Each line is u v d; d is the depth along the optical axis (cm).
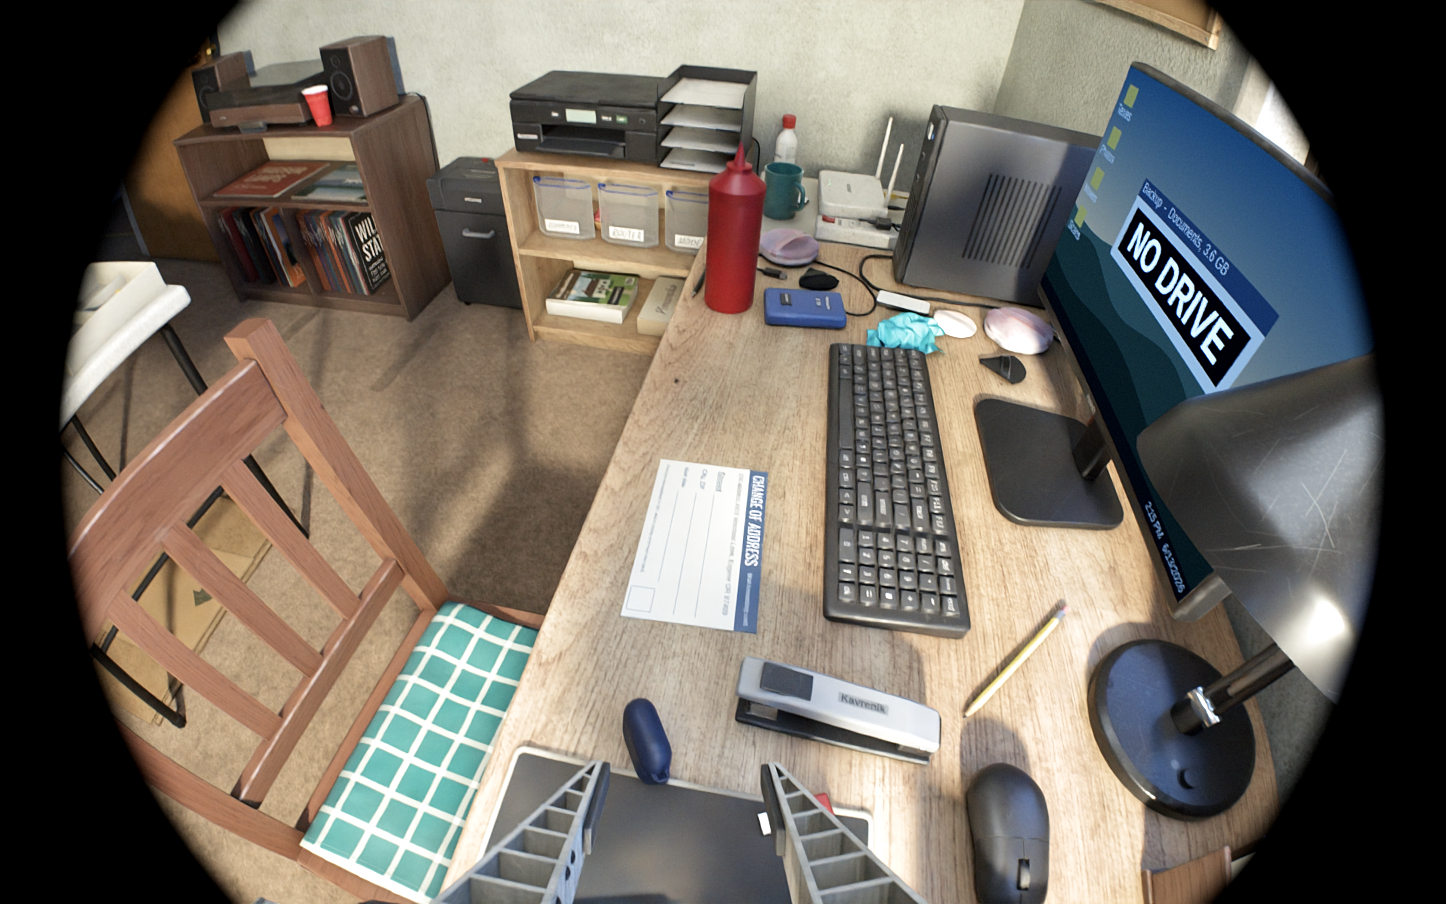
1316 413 15.2
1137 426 52.5
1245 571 15.1
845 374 76.1
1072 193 81.8
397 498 151.9
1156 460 18.8
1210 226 44.2
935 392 77.9
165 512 43.8
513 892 9.3
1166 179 51.0
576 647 49.7
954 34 154.3
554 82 159.6
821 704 41.9
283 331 202.2
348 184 189.3
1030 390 79.8
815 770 43.8
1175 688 47.1
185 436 44.7
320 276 205.9
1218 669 50.7
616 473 64.1
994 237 88.9
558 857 11.2
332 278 205.7
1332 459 14.2
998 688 49.1
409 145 187.1
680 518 60.1
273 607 126.4
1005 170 81.5
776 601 54.1
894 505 60.4
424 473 158.7
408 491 153.9
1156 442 19.4
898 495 61.3
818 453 68.3
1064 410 77.2
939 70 162.0
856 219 120.6
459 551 141.8
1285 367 34.9
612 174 156.5
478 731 70.0
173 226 224.7
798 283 96.3
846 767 44.0
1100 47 99.9
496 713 71.7
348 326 205.9
